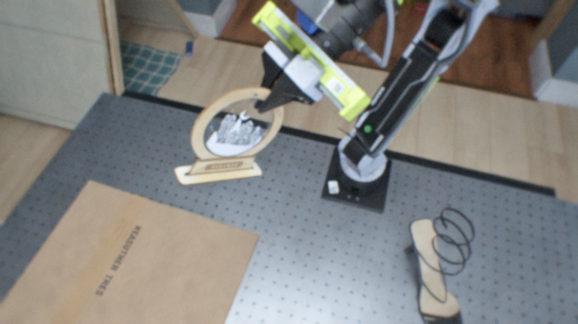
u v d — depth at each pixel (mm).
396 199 833
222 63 2328
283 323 691
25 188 1838
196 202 830
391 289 725
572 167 1898
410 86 627
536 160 1922
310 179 862
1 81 1916
